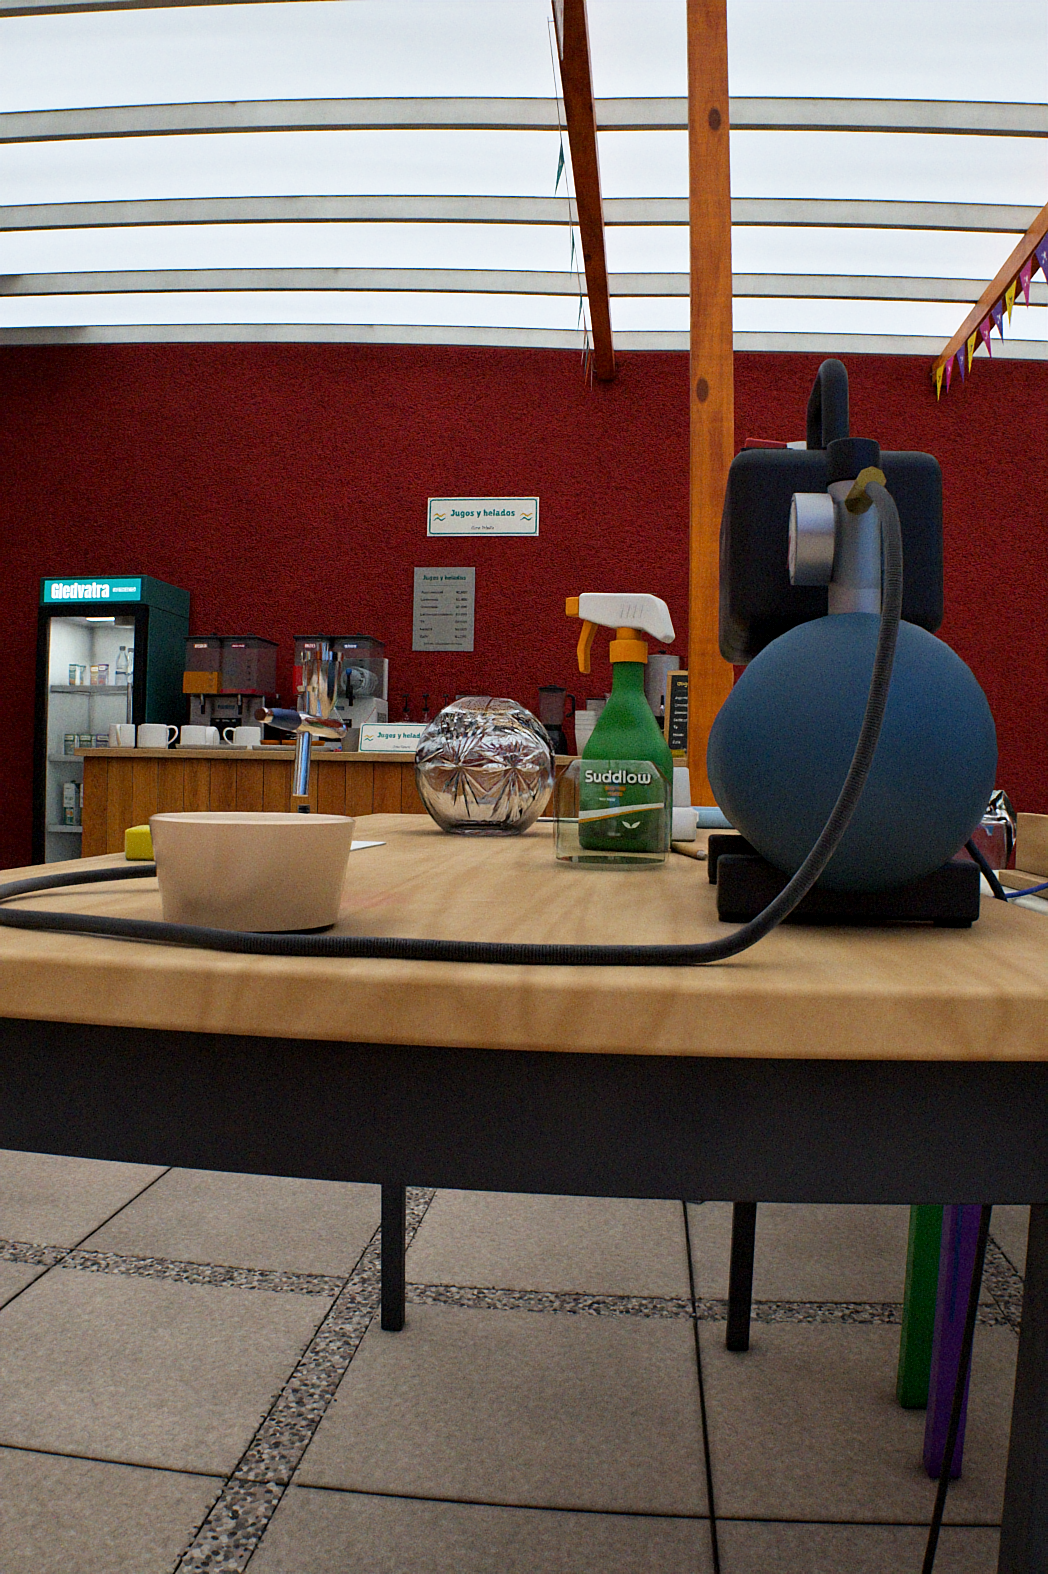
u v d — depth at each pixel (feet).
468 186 14.265
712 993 1.191
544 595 19.651
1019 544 18.834
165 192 14.752
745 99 11.789
